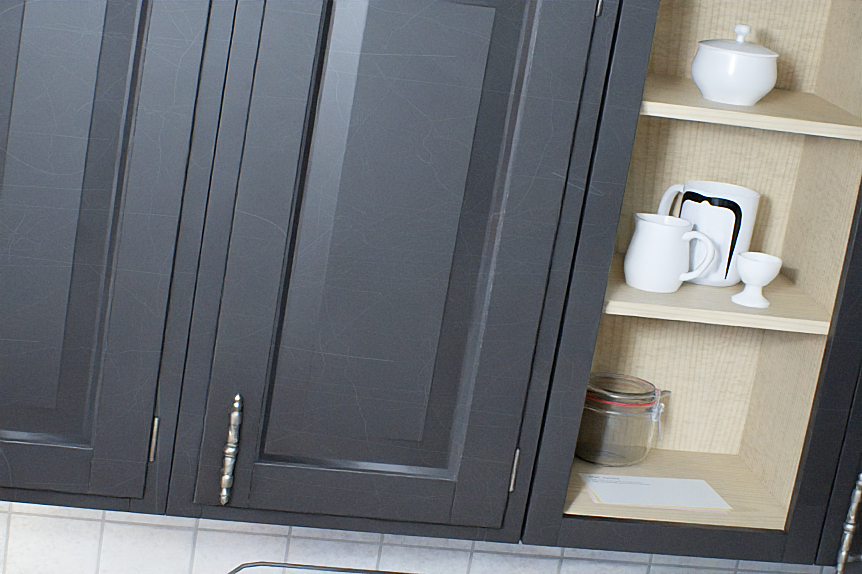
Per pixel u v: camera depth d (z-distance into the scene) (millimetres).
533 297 2313
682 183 2629
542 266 2304
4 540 2659
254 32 2213
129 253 2243
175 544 2688
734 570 2798
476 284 2310
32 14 2160
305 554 2714
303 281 2282
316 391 2315
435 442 2353
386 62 2221
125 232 2236
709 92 2404
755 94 2395
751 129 2621
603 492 2517
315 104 2229
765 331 2695
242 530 2694
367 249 2276
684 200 2523
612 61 2270
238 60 2219
